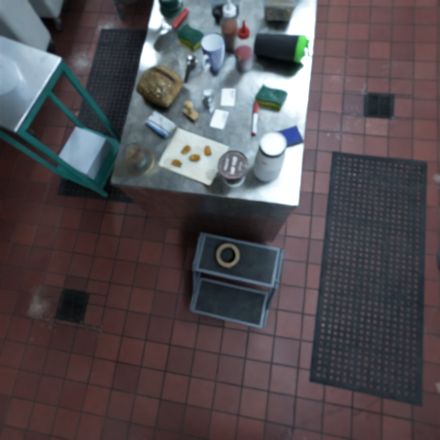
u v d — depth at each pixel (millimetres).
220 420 1696
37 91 1251
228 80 1156
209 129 1113
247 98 1130
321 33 2242
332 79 2143
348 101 2090
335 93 2115
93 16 2485
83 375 1821
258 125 1099
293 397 1690
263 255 1455
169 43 1212
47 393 1816
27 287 1986
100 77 2327
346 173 1964
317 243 1880
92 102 1564
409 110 2033
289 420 1665
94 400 1782
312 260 1858
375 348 1705
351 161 1980
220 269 1457
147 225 2010
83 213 2074
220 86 1153
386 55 2148
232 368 1755
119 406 1762
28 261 2028
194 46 1185
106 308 1905
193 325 1832
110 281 1945
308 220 1919
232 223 1448
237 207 1165
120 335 1859
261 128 1095
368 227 1874
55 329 1903
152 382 1776
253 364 1749
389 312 1748
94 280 1956
